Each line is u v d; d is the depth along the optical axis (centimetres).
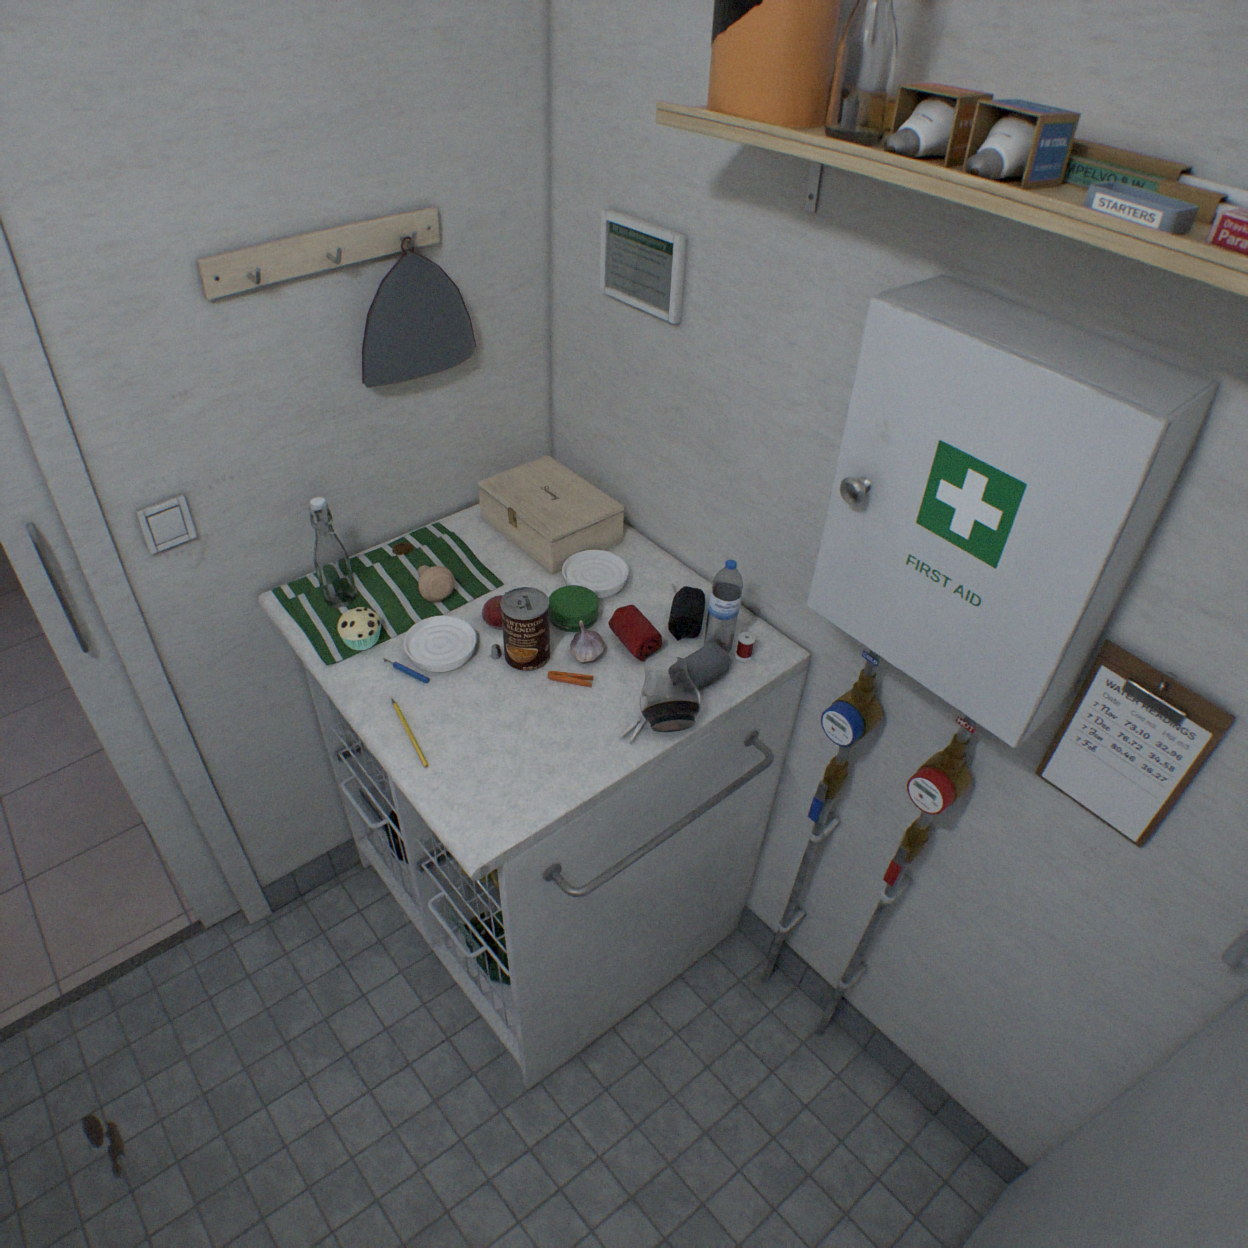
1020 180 73.3
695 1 106.9
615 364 154.1
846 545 107.6
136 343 116.5
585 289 151.8
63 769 230.6
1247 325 73.6
